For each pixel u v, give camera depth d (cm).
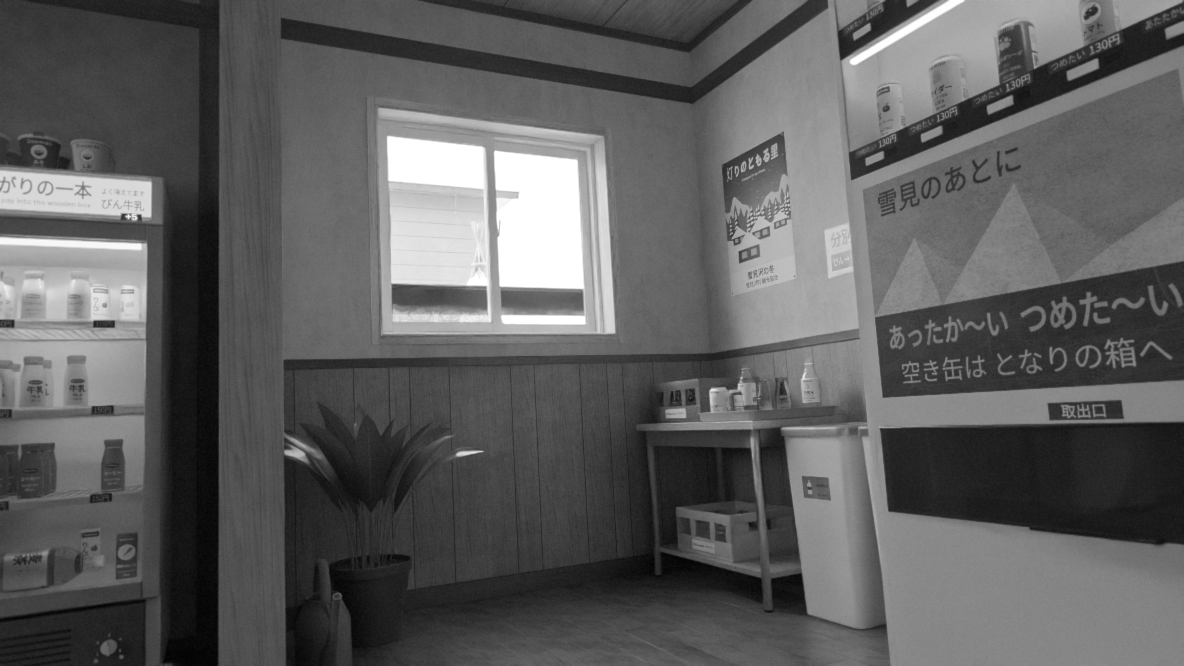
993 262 138.8
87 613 188.7
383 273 295.4
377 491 237.7
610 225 329.4
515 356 302.9
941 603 148.8
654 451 325.8
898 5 158.4
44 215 194.2
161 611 201.0
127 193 202.9
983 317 140.6
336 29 287.7
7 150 201.9
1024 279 133.4
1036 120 131.5
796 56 293.5
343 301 277.0
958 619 145.4
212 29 268.3
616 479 316.2
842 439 225.0
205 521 248.4
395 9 299.7
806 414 262.2
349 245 280.4
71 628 186.9
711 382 291.4
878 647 204.9
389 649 227.4
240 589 178.0
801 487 240.8
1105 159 121.2
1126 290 118.3
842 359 271.6
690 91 357.8
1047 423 129.7
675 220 345.7
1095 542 122.6
